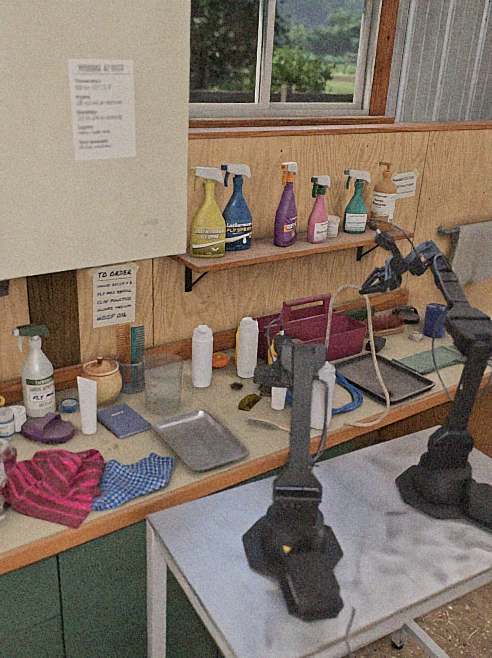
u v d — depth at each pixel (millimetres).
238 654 1156
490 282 3210
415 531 1482
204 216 1955
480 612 2389
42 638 1522
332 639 1197
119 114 1487
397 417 2010
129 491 1538
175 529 1446
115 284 1996
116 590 1608
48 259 1508
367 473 1679
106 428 1816
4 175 1387
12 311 1836
